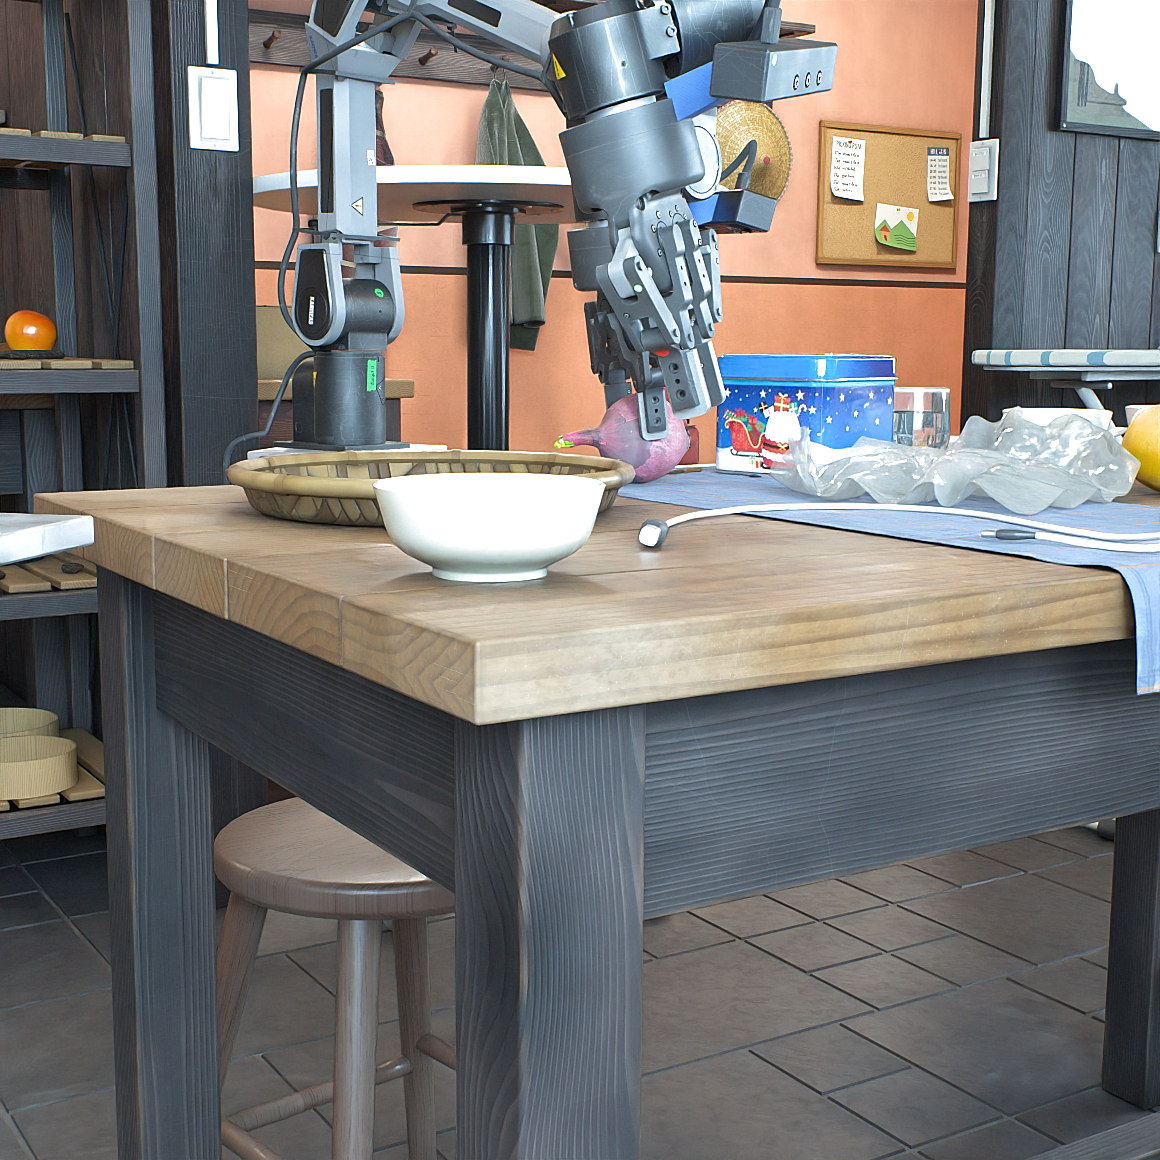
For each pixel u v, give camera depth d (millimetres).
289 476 1016
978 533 989
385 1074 1617
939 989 2238
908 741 849
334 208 1437
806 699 808
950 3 5885
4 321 3292
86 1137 1815
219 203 2392
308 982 2249
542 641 658
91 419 2814
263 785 2547
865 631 750
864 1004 2194
